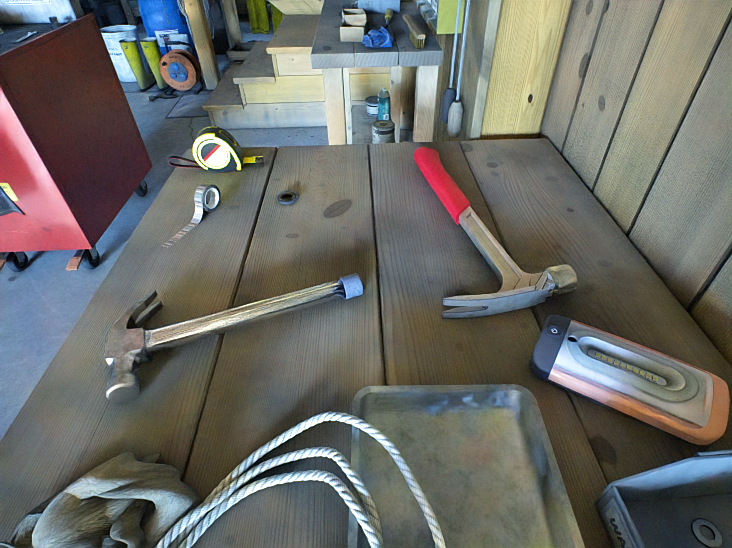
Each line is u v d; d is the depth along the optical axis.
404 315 0.520
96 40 1.891
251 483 0.367
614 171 0.671
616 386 0.405
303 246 0.625
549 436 0.402
